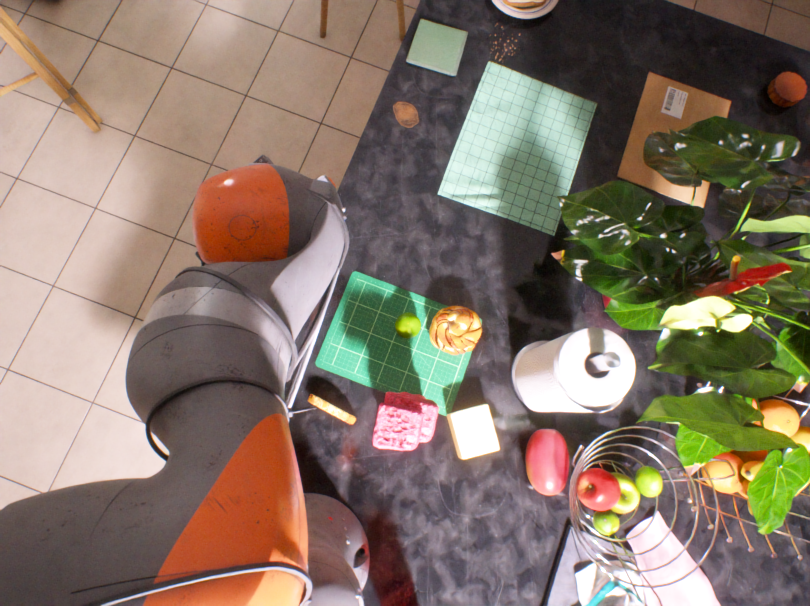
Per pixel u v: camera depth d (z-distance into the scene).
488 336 1.180
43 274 2.069
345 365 1.148
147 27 2.321
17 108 2.210
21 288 2.053
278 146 2.233
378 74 2.329
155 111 2.238
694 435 0.795
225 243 0.574
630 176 1.277
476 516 1.098
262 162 0.790
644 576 0.954
